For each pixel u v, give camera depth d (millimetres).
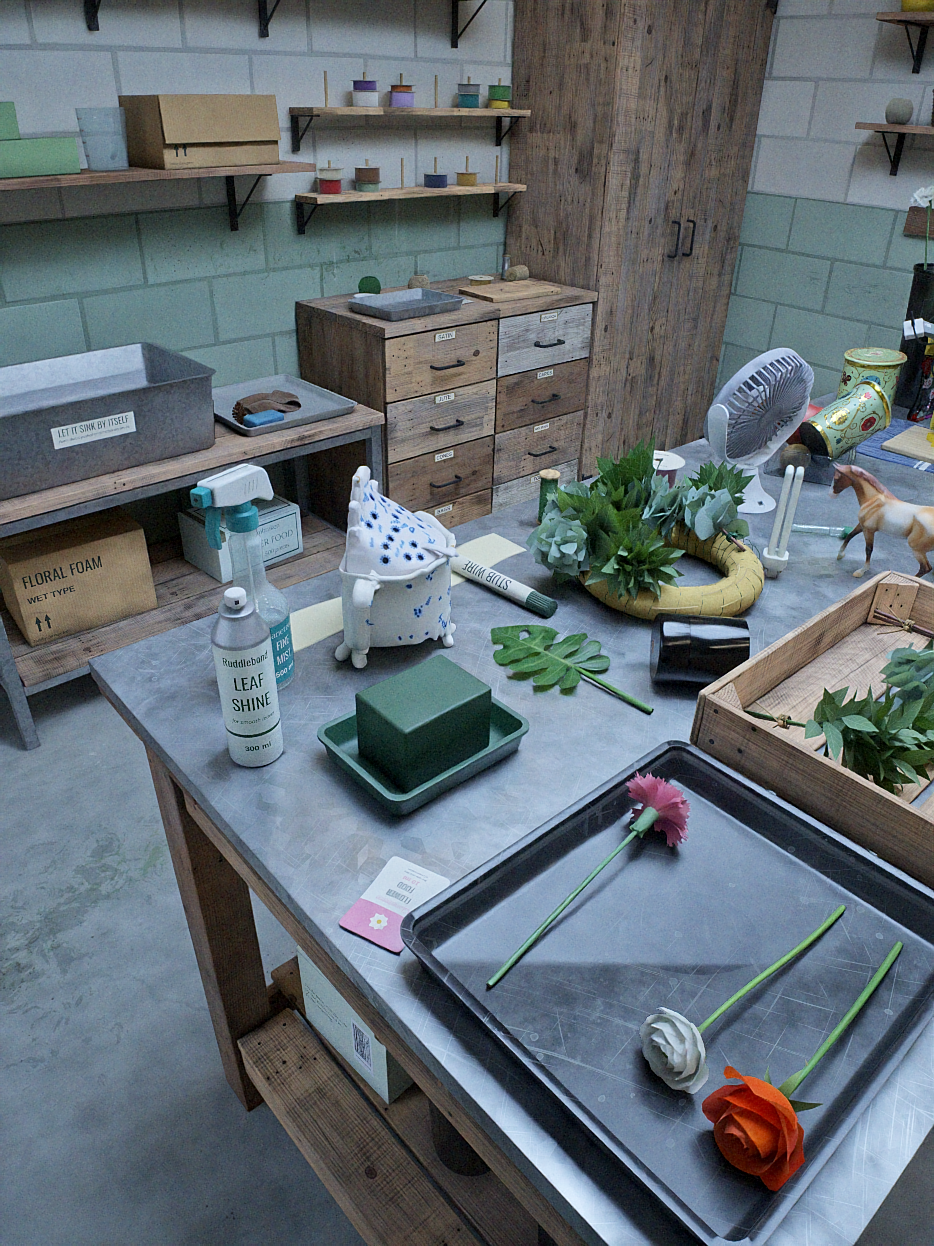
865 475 1151
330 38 2466
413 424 2663
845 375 1787
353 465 2810
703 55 2825
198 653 1013
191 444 2213
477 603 1125
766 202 3278
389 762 814
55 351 2335
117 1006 1589
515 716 871
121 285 2379
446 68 2761
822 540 1308
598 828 774
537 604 1094
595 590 1115
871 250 3044
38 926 1737
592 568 1052
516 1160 548
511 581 1127
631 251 2995
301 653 1017
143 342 2421
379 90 2641
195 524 2534
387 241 2895
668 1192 479
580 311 2950
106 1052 1508
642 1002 626
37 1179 1316
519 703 943
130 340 2461
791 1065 584
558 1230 640
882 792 721
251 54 2342
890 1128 549
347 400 2535
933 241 2876
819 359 3340
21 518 1943
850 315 3185
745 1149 515
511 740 841
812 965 654
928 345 1750
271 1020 1343
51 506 1978
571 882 724
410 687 831
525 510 1377
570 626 1081
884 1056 553
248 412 2490
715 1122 537
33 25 1974
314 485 3052
